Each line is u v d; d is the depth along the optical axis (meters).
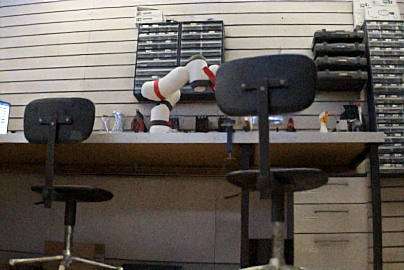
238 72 1.880
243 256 2.299
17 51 3.554
